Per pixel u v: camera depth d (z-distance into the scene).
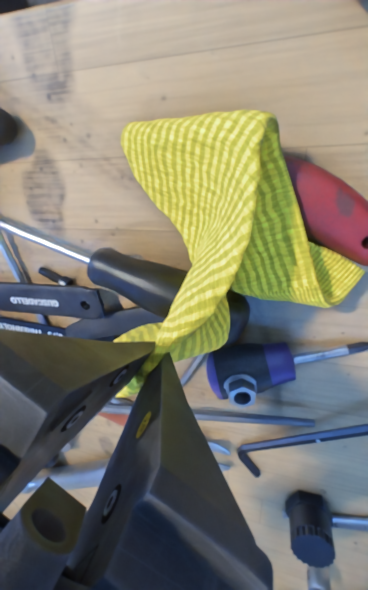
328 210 0.141
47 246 0.196
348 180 0.152
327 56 0.133
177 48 0.147
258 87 0.145
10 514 0.518
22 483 0.083
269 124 0.121
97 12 0.149
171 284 0.175
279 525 0.305
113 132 0.174
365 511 0.259
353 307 0.181
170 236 0.194
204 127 0.129
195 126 0.132
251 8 0.132
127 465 0.079
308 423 0.216
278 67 0.139
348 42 0.129
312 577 0.292
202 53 0.145
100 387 0.083
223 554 0.053
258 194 0.142
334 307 0.184
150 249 0.202
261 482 0.282
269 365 0.190
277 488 0.279
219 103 0.152
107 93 0.165
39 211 0.214
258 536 0.326
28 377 0.058
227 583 0.055
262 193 0.141
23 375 0.058
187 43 0.145
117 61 0.157
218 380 0.194
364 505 0.256
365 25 0.125
